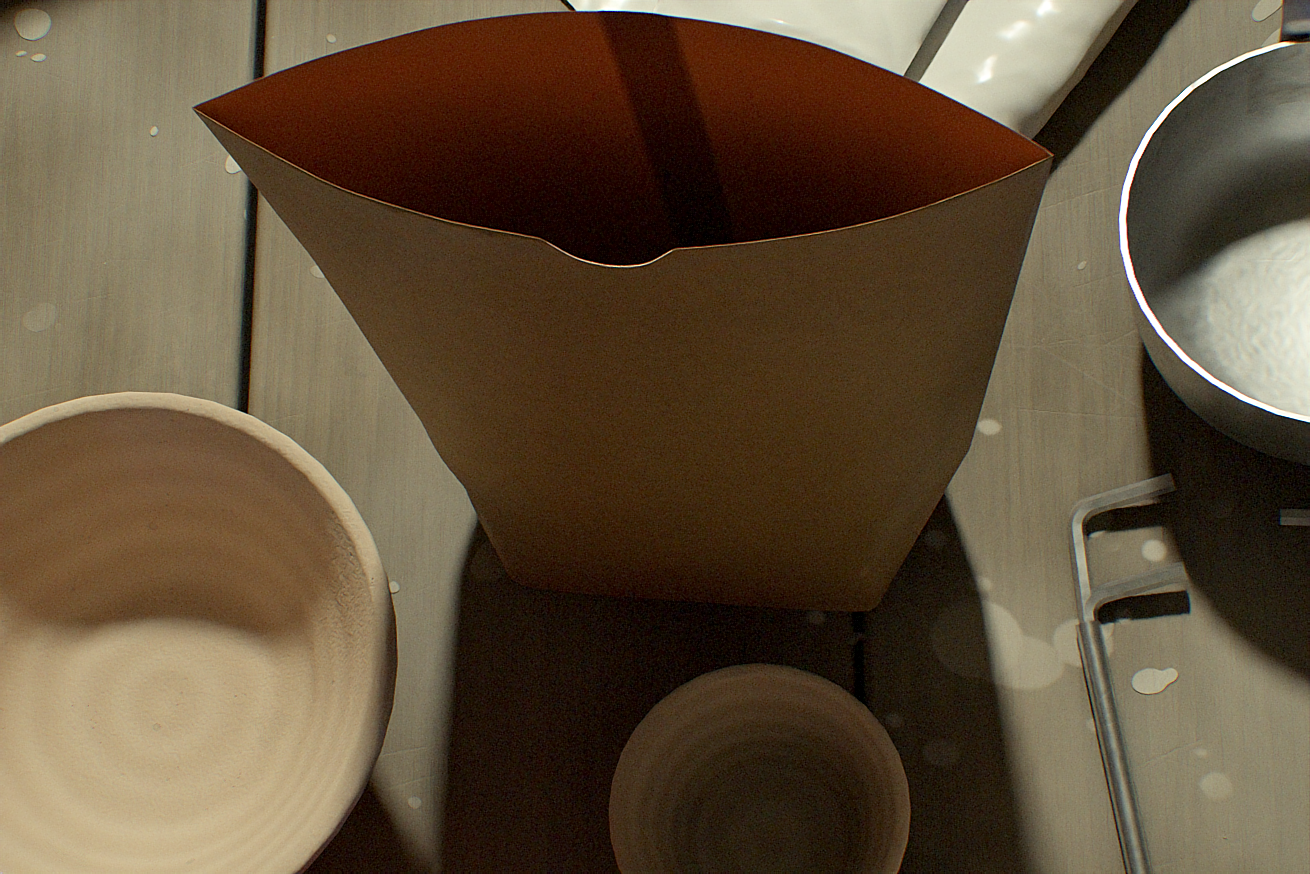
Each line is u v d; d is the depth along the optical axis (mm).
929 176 521
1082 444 663
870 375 523
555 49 499
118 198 707
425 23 714
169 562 657
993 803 640
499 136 548
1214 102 656
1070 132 688
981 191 466
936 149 503
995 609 653
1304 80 660
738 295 483
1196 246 671
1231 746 638
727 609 660
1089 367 669
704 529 595
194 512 647
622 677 657
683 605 661
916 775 643
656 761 600
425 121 530
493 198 583
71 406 628
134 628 657
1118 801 632
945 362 538
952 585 656
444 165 556
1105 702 638
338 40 715
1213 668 644
